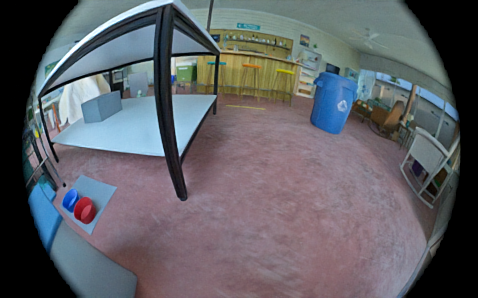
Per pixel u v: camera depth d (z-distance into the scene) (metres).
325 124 1.501
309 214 0.550
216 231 0.461
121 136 0.527
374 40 1.697
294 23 3.196
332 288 0.236
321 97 1.428
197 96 1.321
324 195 0.653
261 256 0.388
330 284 0.254
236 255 0.386
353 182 0.751
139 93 2.283
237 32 3.459
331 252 0.374
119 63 0.895
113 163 0.655
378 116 2.052
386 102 3.696
